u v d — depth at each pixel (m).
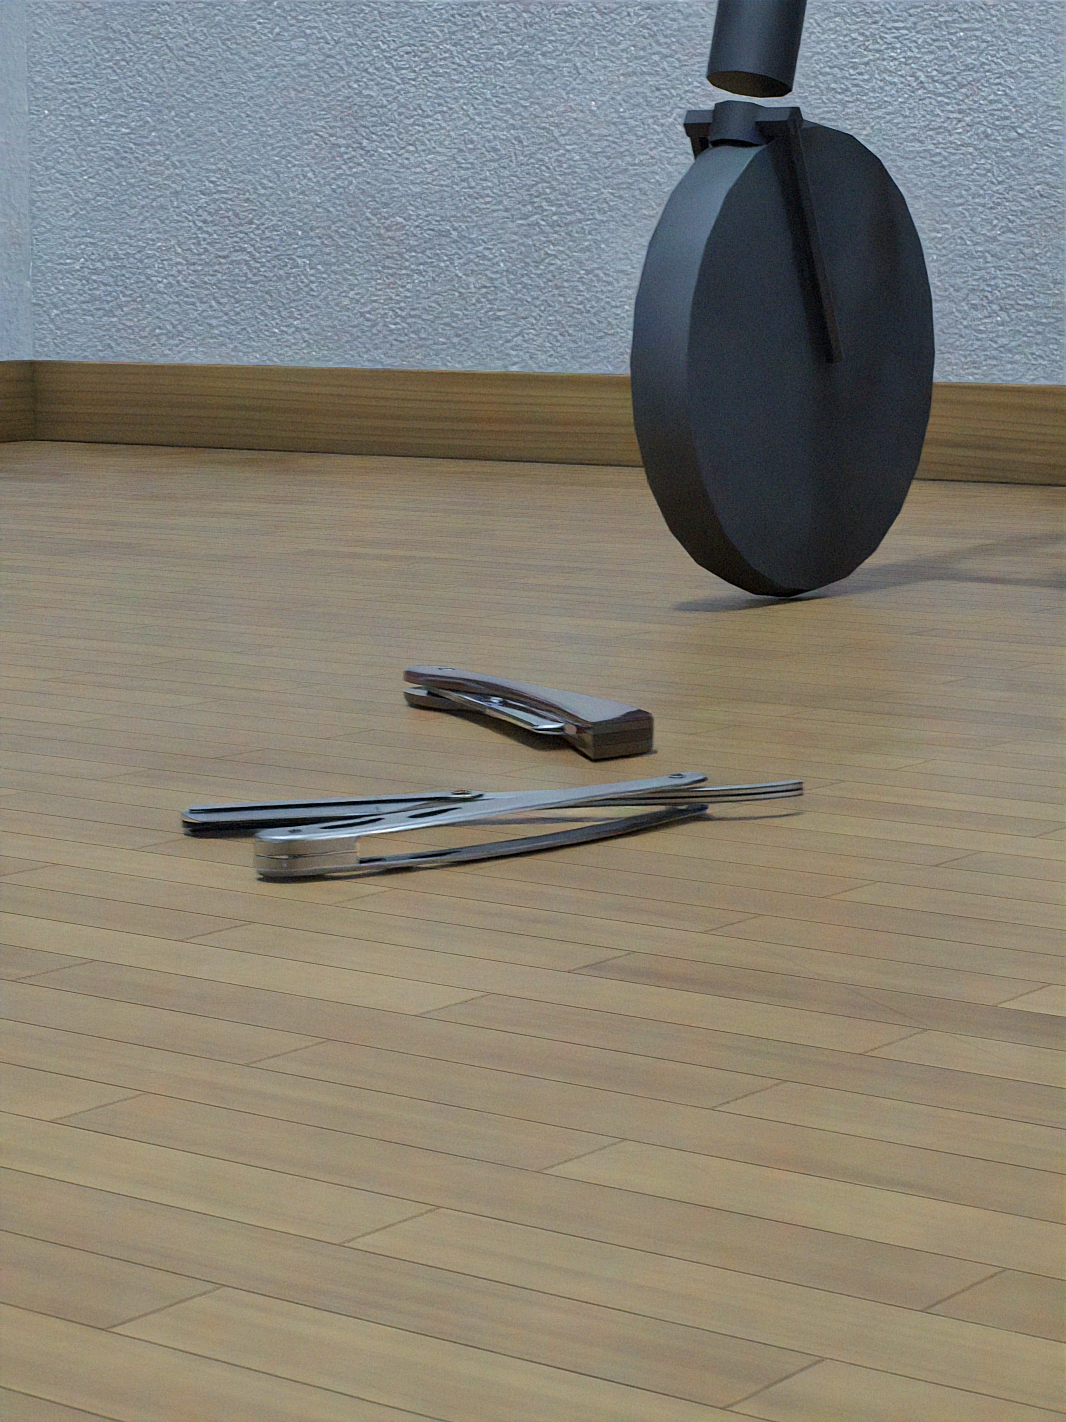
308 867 0.727
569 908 0.699
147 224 2.379
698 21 2.078
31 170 2.444
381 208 2.248
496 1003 0.610
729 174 1.254
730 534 1.267
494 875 0.736
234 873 0.739
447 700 0.993
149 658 1.133
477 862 0.752
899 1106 0.536
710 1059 0.568
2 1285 0.444
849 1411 0.395
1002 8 1.949
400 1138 0.517
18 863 0.752
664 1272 0.449
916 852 0.763
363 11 2.239
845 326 1.318
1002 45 1.952
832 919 0.687
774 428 1.283
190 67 2.338
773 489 1.285
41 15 2.420
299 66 2.278
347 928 0.679
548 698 0.943
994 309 1.974
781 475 1.289
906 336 1.356
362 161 2.253
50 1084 0.552
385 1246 0.461
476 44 2.184
